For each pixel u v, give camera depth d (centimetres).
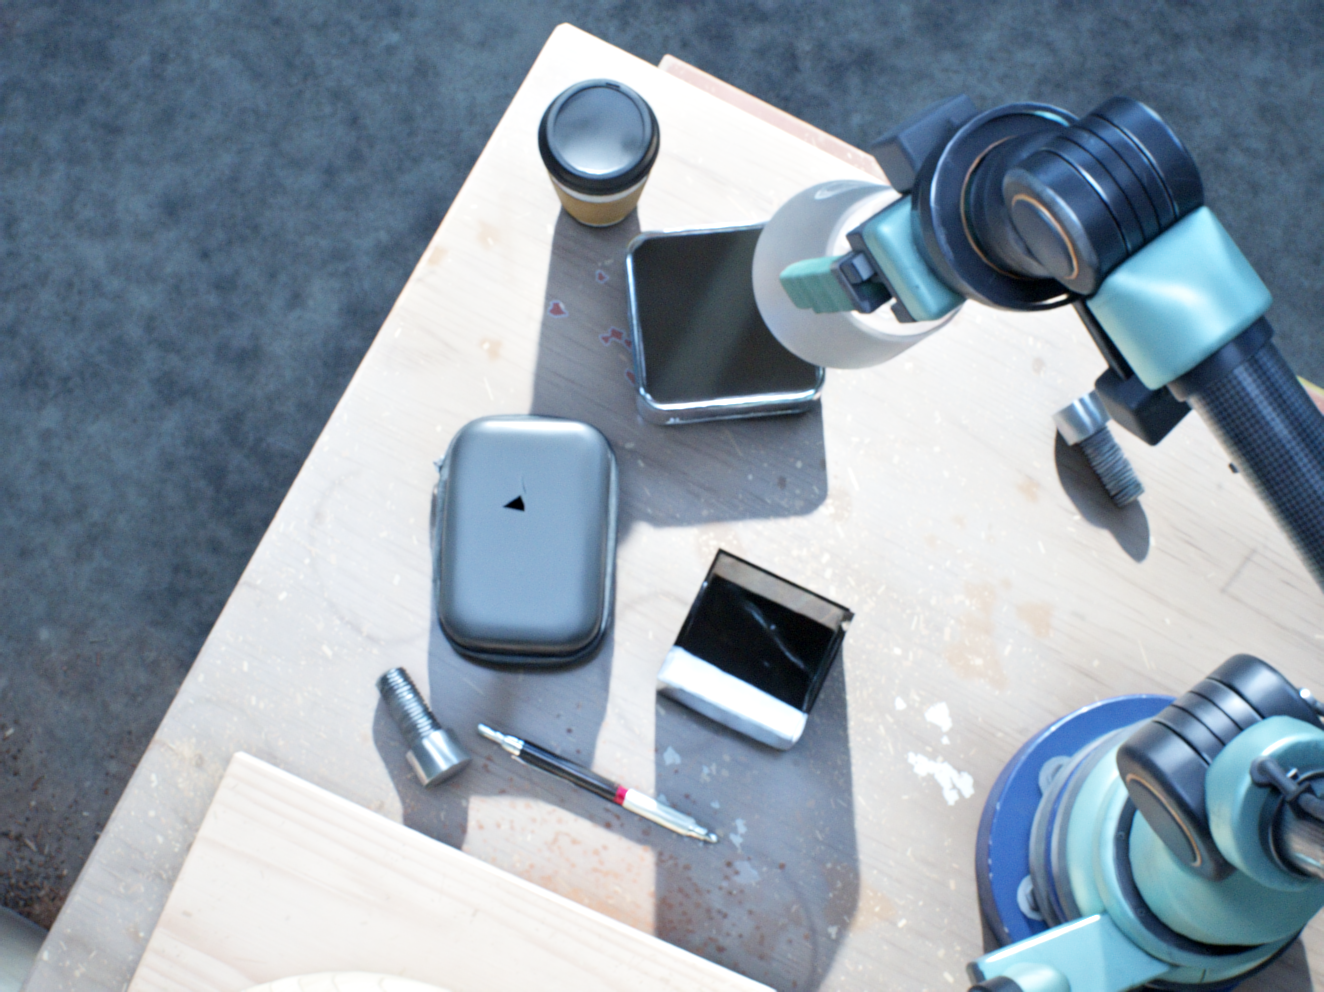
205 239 216.3
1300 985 120.8
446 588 119.6
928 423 126.2
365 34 220.5
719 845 121.7
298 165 217.9
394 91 219.5
